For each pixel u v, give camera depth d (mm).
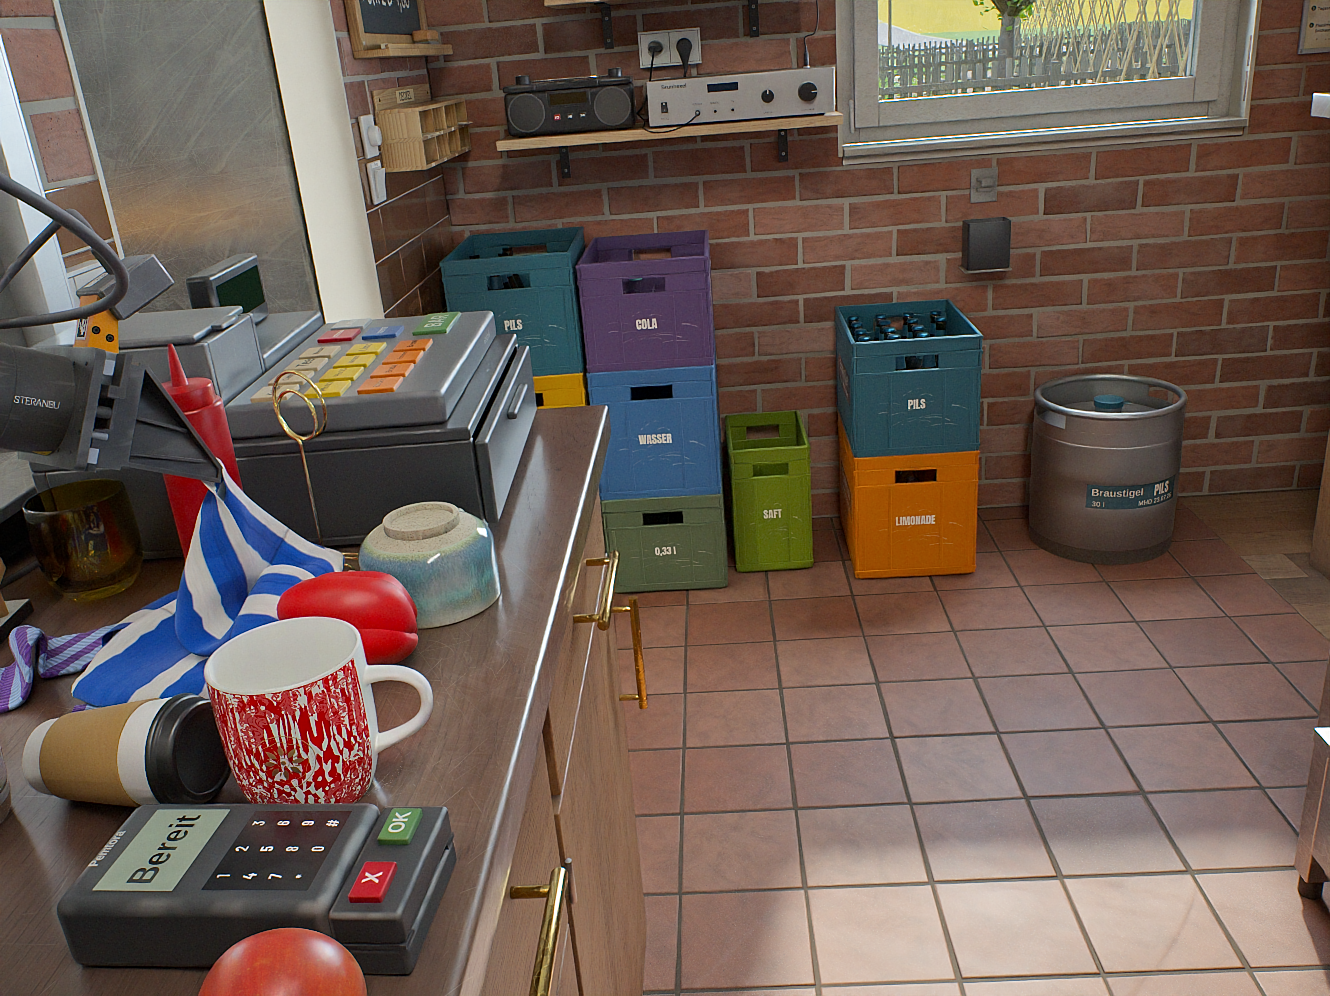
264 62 2143
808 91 2502
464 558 830
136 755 615
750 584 2870
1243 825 1890
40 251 1038
